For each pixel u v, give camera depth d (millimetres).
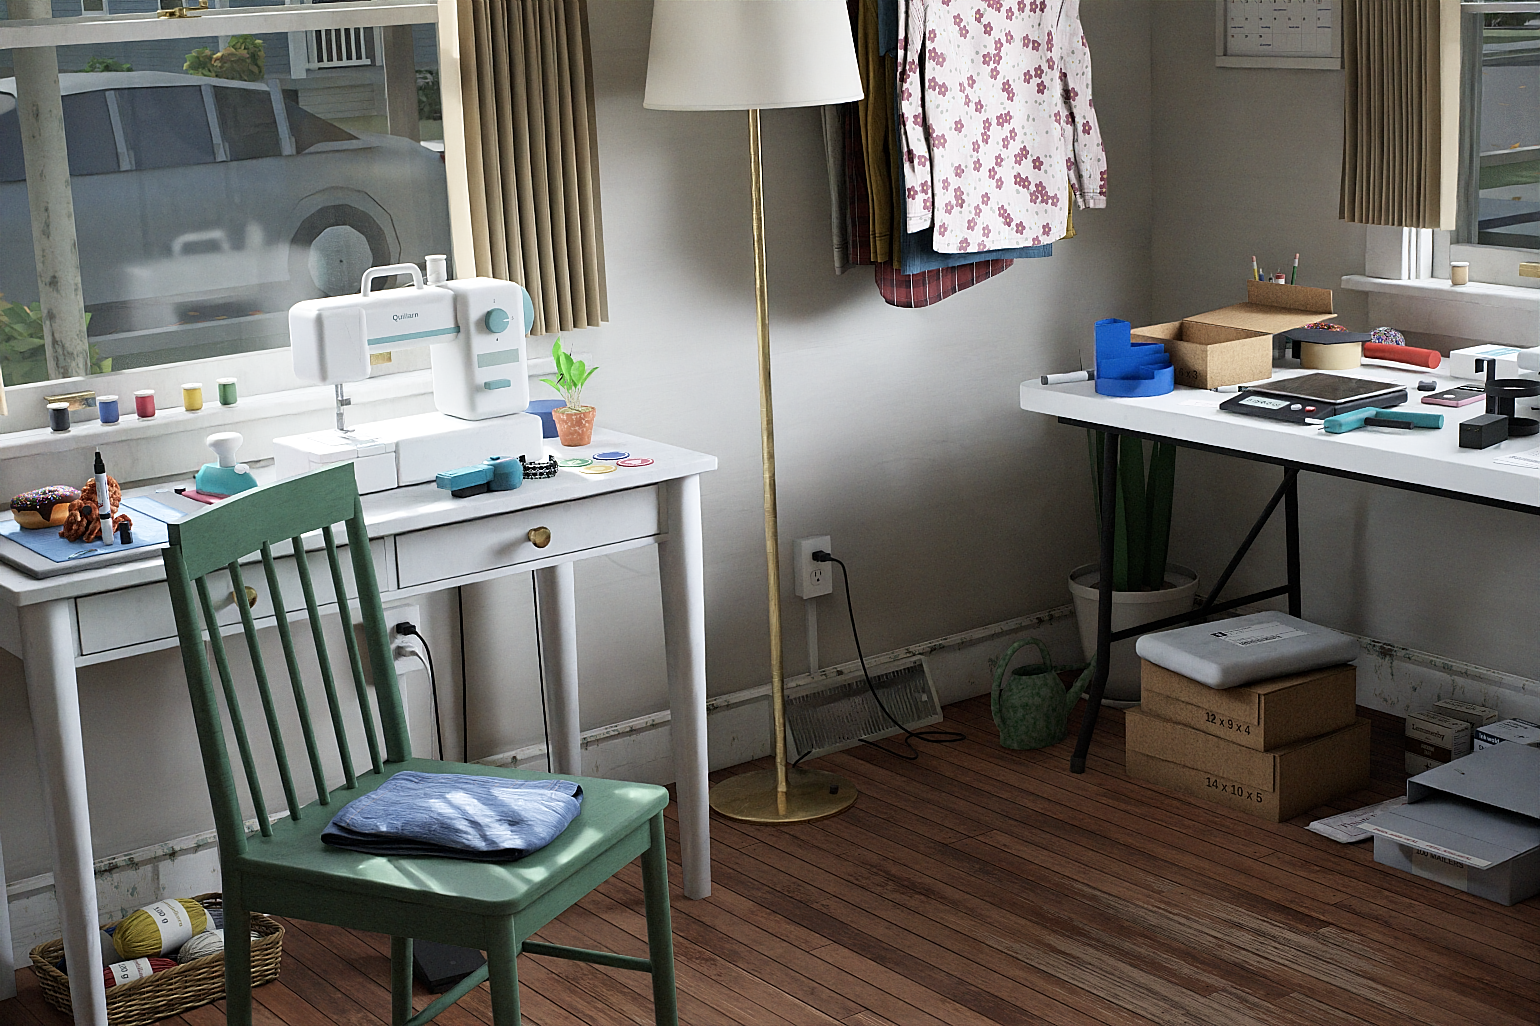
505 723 4273
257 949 3646
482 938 2835
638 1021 3501
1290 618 4402
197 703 2938
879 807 4326
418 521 3470
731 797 4365
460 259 3988
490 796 3049
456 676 4195
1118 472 4765
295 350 3613
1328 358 4333
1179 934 3724
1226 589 5045
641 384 4329
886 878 3997
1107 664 4396
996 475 4891
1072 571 4931
